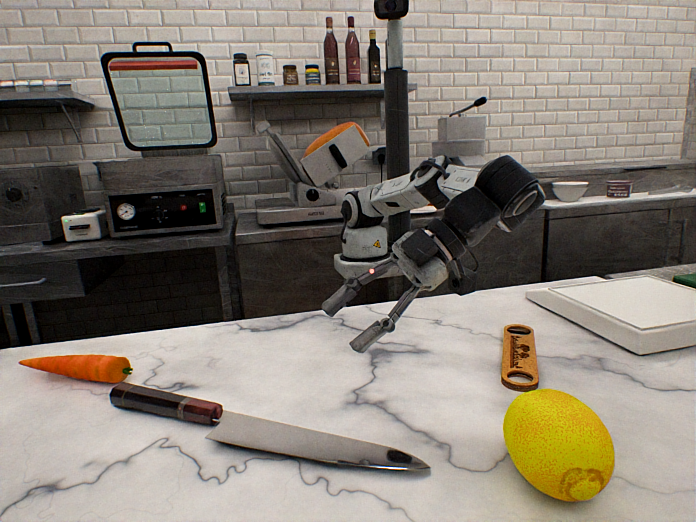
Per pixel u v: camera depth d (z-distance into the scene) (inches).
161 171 65.92
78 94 74.07
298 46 88.34
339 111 93.05
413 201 29.20
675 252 86.81
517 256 78.89
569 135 106.31
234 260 92.64
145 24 81.57
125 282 91.34
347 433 16.77
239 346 25.06
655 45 105.94
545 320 26.51
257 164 91.83
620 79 105.93
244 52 86.41
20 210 64.95
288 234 68.81
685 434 15.62
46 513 13.49
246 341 25.70
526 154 104.93
